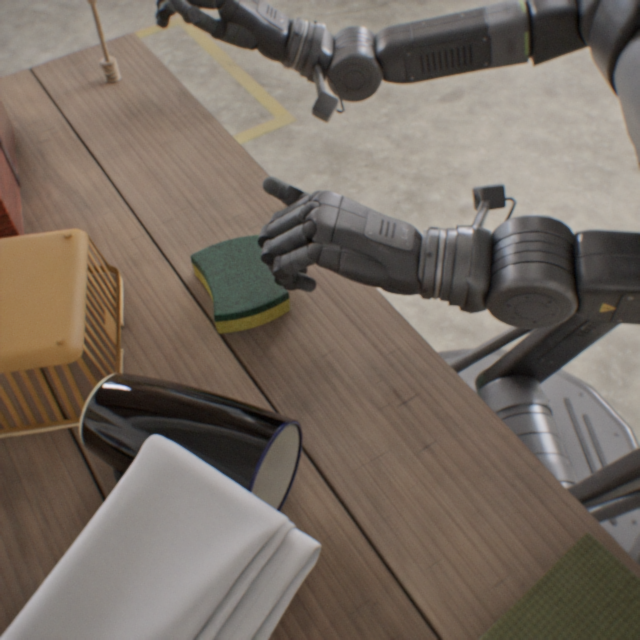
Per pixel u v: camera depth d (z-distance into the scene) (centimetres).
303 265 53.7
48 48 251.4
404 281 54.0
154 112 83.0
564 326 106.7
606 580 46.5
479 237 54.8
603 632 44.5
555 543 49.7
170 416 47.7
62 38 255.3
